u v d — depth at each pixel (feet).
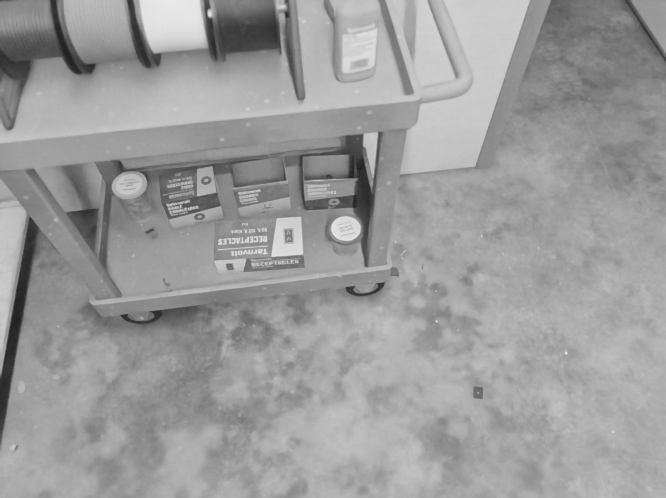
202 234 5.311
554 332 5.421
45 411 5.040
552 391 5.113
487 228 6.068
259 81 3.569
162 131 3.166
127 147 3.233
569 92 7.176
